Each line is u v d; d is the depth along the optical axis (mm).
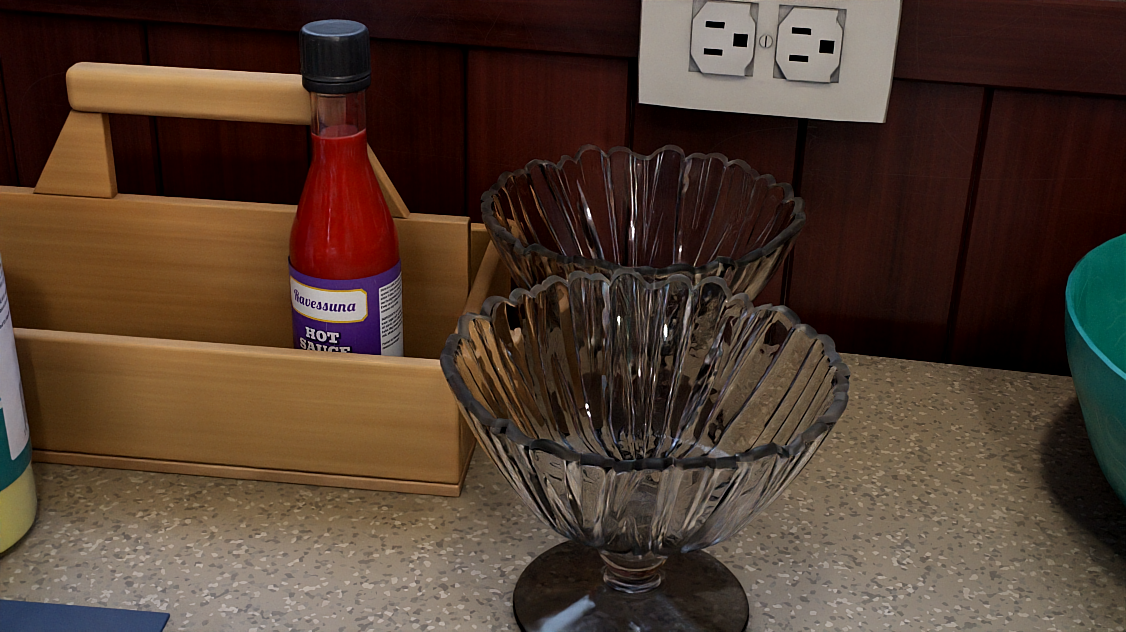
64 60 770
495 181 756
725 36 666
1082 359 543
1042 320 736
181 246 655
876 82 666
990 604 558
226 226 648
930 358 756
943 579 571
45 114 786
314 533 588
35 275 670
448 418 596
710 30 666
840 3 653
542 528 595
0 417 546
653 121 726
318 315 601
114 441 620
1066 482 636
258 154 774
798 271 748
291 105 615
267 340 672
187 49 755
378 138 757
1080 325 547
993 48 675
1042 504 620
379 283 600
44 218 656
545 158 746
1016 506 618
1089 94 678
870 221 729
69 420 617
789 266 749
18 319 682
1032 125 694
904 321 750
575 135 737
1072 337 555
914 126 704
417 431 601
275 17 732
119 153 788
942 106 697
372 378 592
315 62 563
